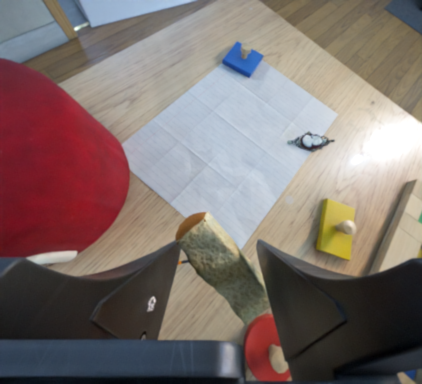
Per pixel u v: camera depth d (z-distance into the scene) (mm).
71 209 137
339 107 294
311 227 227
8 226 107
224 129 252
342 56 1499
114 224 198
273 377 169
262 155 248
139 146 228
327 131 276
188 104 256
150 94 254
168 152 231
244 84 281
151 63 270
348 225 205
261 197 229
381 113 303
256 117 265
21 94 122
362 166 265
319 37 1532
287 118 272
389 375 53
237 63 279
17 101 119
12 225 108
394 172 270
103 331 53
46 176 116
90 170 146
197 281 193
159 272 95
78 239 163
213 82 274
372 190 255
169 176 222
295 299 75
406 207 239
